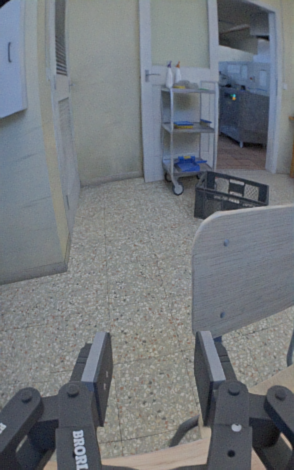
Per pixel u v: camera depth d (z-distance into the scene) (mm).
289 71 2255
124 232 1971
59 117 1623
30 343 1243
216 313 424
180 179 2741
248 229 378
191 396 1041
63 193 1701
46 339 1266
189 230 1965
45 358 1181
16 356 1179
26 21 758
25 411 75
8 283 1593
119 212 2213
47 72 1119
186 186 2593
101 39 1872
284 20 1812
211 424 95
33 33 821
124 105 2338
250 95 3428
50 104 1310
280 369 1090
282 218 390
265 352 1169
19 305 1444
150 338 1269
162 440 909
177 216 2127
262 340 1221
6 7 592
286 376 561
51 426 81
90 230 2019
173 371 1134
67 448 60
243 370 1111
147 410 1004
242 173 2951
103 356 110
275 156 2911
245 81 4121
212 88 2302
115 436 922
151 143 2460
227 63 4549
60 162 1608
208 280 392
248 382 1064
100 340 119
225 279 402
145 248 1809
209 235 362
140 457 202
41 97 1091
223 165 3150
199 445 208
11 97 916
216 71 2198
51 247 1544
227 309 428
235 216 362
